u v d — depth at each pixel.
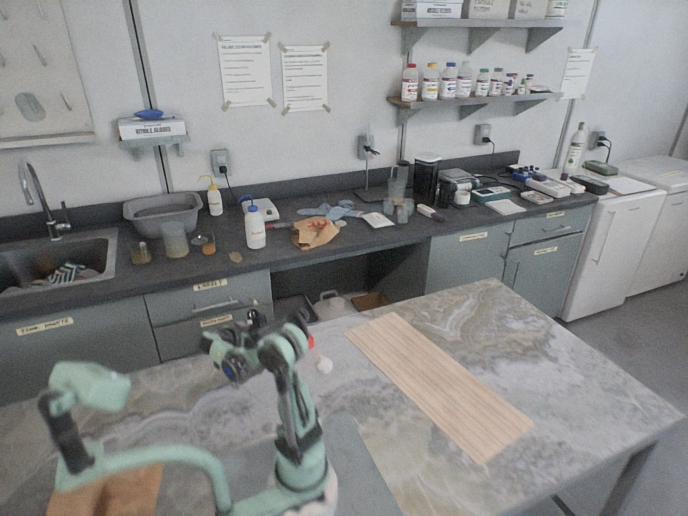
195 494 0.929
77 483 0.617
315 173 2.231
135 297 1.514
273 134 2.052
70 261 1.791
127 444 1.035
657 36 2.747
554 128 2.753
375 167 2.358
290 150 2.121
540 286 2.447
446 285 2.129
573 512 1.495
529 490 0.944
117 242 1.760
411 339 1.374
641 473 1.226
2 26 1.492
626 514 1.711
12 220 1.764
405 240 1.863
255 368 1.261
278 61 1.913
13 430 1.066
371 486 0.934
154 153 1.879
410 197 2.230
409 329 1.418
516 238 2.178
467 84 2.148
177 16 1.690
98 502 0.896
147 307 1.550
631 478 1.253
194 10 1.703
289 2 1.824
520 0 2.028
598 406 1.150
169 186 1.967
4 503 0.908
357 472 0.962
